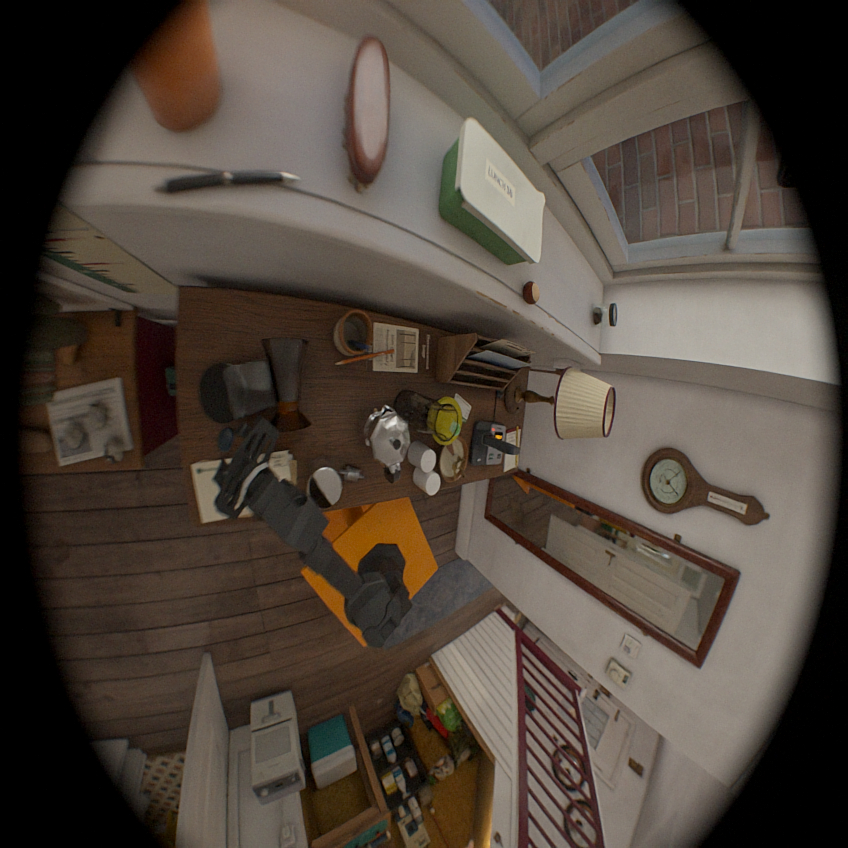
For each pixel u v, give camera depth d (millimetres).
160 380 611
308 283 438
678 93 126
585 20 631
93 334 349
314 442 525
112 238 159
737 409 535
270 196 169
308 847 768
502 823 973
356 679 1670
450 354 629
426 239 273
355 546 750
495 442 742
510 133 272
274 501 283
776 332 257
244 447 331
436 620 2108
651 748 1608
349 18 142
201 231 214
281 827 743
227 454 414
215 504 306
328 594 715
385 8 140
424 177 253
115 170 83
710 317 390
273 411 461
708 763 431
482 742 1465
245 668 1128
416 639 2001
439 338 672
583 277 542
